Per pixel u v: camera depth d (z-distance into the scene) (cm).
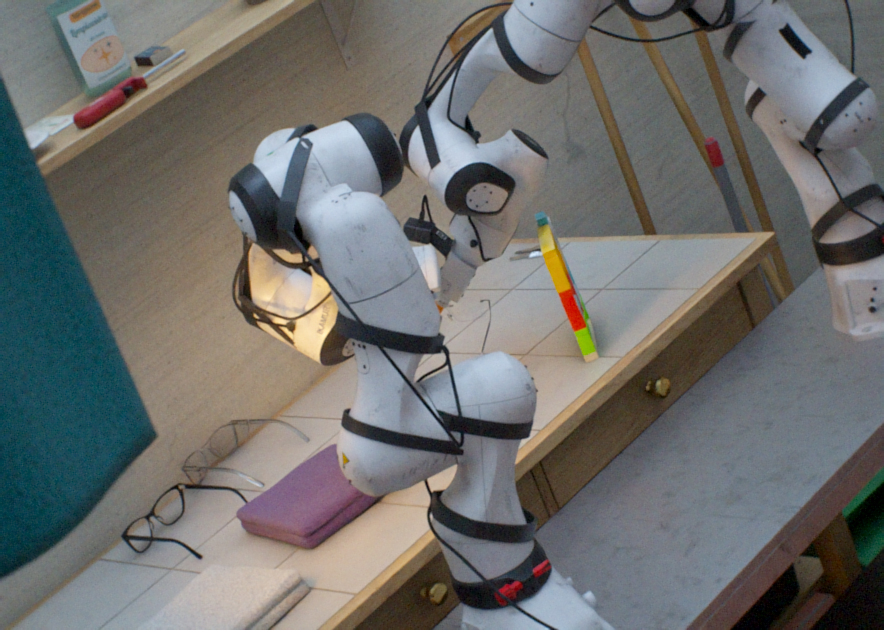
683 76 445.5
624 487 329.0
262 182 278.5
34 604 345.4
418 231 347.3
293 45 378.8
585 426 340.9
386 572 311.1
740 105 457.3
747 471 319.6
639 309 357.5
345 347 316.8
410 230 347.4
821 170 339.5
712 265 362.1
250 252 311.5
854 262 340.6
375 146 281.6
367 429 280.4
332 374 381.0
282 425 369.7
